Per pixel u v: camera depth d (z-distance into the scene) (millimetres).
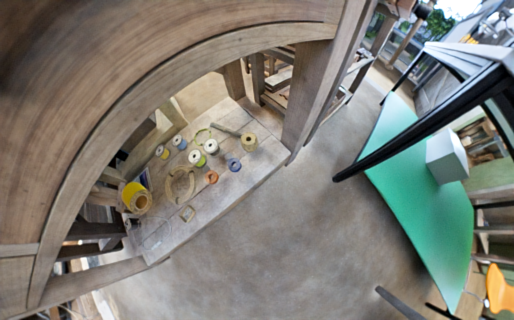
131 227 350
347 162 707
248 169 515
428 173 390
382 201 583
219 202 470
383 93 1004
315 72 195
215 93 997
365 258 460
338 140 768
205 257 538
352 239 526
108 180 429
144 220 433
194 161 479
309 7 58
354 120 832
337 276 447
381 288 315
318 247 537
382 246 466
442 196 307
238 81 564
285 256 535
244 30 60
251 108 636
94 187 276
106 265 163
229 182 499
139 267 293
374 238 501
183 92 1067
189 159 483
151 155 644
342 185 656
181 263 513
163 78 53
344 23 90
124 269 220
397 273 349
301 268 498
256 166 518
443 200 295
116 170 502
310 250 536
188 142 582
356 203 606
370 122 825
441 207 284
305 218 607
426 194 346
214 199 475
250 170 513
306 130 401
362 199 610
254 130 583
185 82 67
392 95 672
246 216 629
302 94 268
